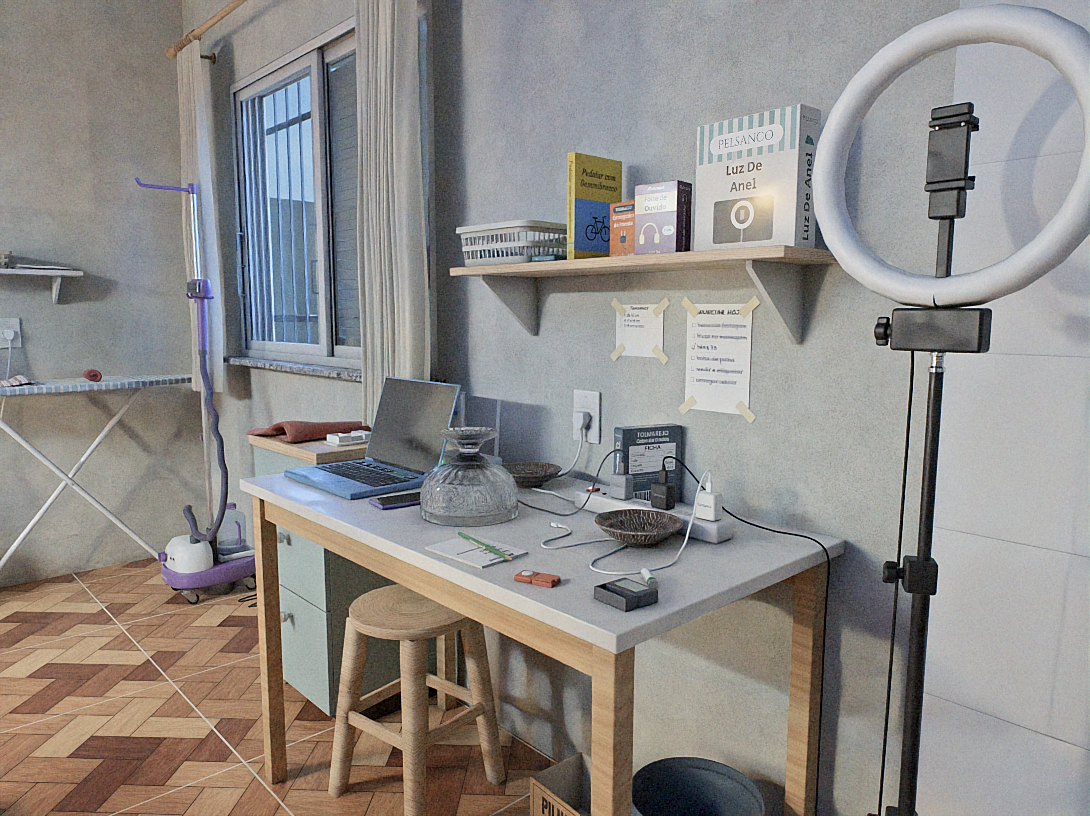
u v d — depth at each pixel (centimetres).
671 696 165.4
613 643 92.9
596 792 100.3
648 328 161.1
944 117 76.3
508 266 162.4
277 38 276.0
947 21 74.3
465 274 173.7
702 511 131.4
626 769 99.6
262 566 178.1
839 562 134.4
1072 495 96.8
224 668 245.6
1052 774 100.9
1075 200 68.0
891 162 122.1
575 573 114.4
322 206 265.2
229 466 347.2
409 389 188.3
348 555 148.4
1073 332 95.4
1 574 316.6
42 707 221.1
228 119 314.6
